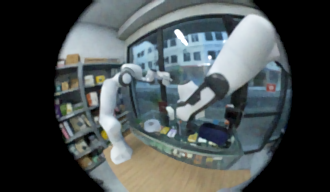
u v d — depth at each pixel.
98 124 0.729
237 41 0.079
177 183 0.197
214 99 0.147
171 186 0.177
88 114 0.571
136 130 0.655
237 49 0.085
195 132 0.577
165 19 0.856
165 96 1.200
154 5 0.606
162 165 0.336
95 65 0.719
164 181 0.211
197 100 0.186
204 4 0.521
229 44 0.100
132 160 0.339
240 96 0.607
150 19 0.927
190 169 0.291
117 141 0.329
